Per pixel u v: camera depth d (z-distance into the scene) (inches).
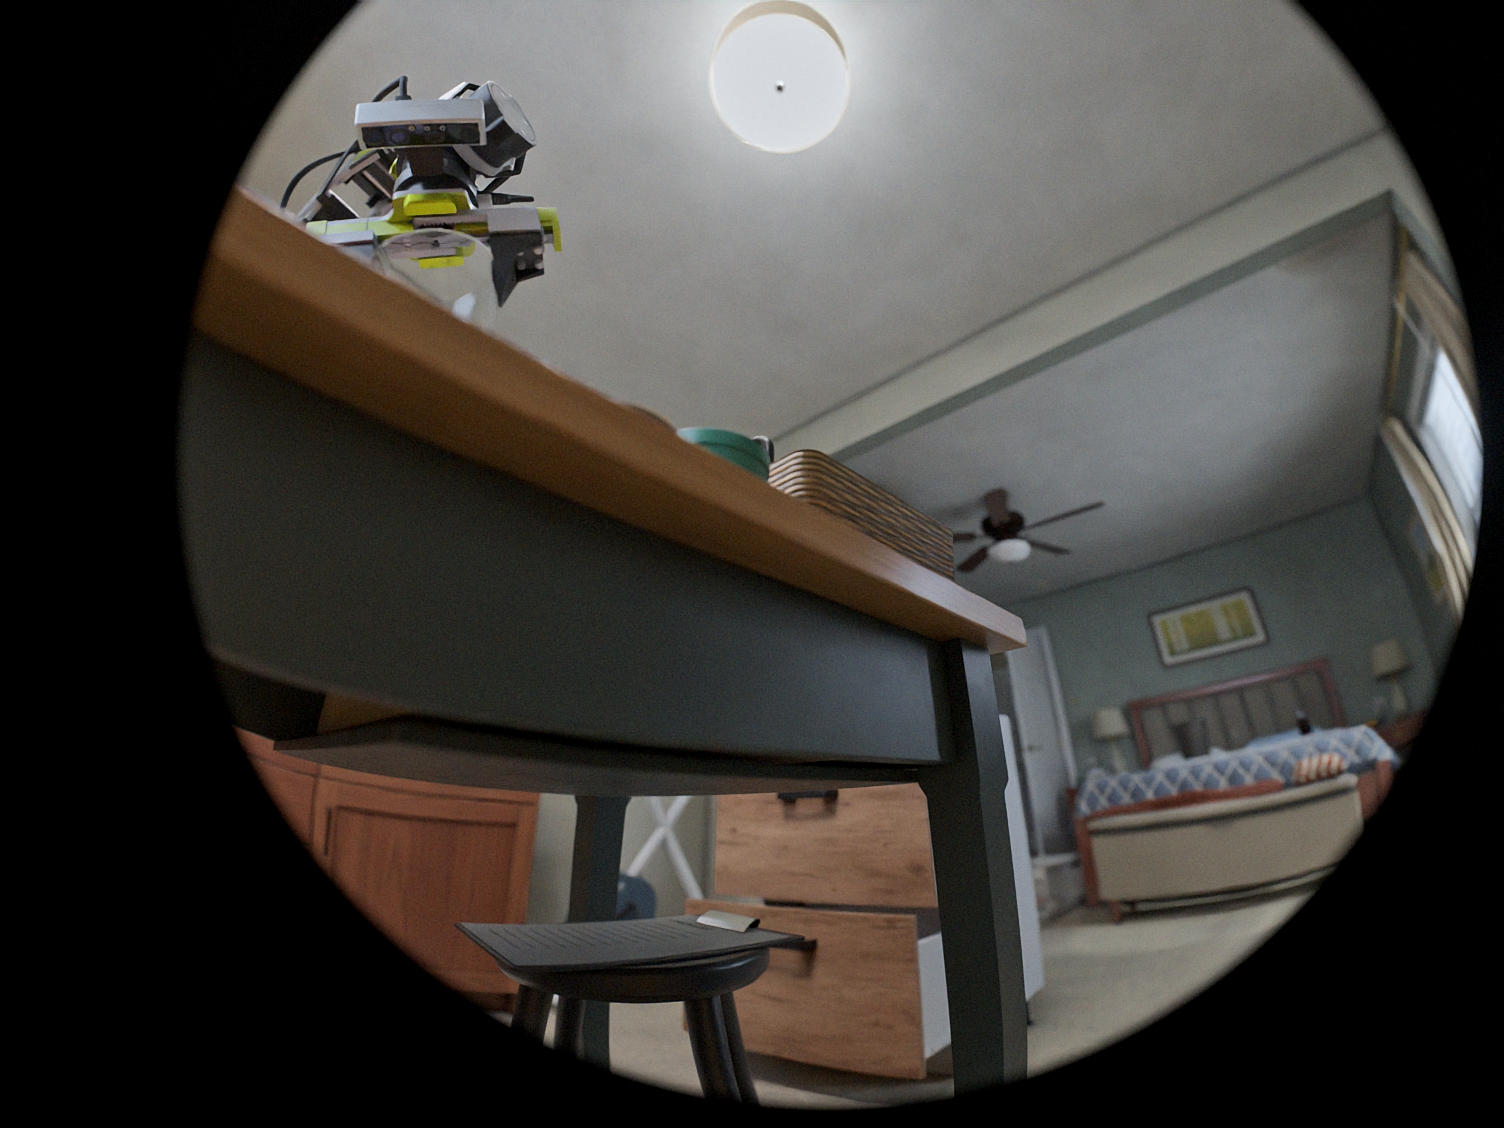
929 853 42.14
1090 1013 47.36
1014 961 15.59
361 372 7.60
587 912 26.46
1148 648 191.28
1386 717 136.34
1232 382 115.23
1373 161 65.71
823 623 15.55
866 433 109.51
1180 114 67.96
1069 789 172.80
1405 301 88.90
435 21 54.94
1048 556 191.35
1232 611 178.28
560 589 9.99
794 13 52.82
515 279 16.13
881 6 58.15
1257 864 76.48
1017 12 58.53
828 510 18.12
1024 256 87.78
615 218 79.61
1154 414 124.29
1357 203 66.05
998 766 18.87
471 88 17.32
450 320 8.10
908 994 34.69
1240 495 159.81
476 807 53.99
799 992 38.65
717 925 24.11
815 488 18.11
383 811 47.00
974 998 14.79
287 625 6.50
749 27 53.26
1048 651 213.03
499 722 8.73
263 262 6.07
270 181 67.25
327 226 14.42
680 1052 43.81
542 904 68.61
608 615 10.56
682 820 90.69
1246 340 104.35
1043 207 80.39
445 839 50.50
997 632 20.03
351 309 6.93
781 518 12.69
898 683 17.32
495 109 16.11
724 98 59.28
